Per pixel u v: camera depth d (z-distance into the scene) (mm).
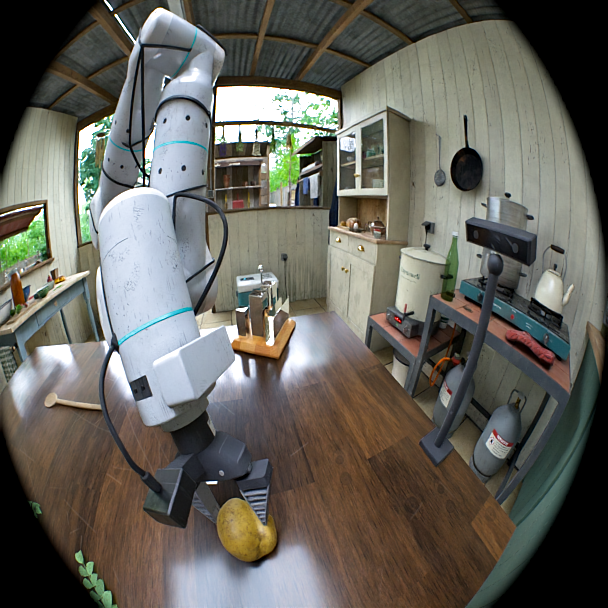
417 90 1102
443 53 724
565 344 257
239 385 479
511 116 466
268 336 602
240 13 867
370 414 399
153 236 158
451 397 901
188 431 169
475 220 214
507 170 624
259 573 158
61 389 310
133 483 219
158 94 238
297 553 185
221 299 2536
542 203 441
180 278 187
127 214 140
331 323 748
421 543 163
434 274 1008
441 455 269
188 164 247
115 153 252
